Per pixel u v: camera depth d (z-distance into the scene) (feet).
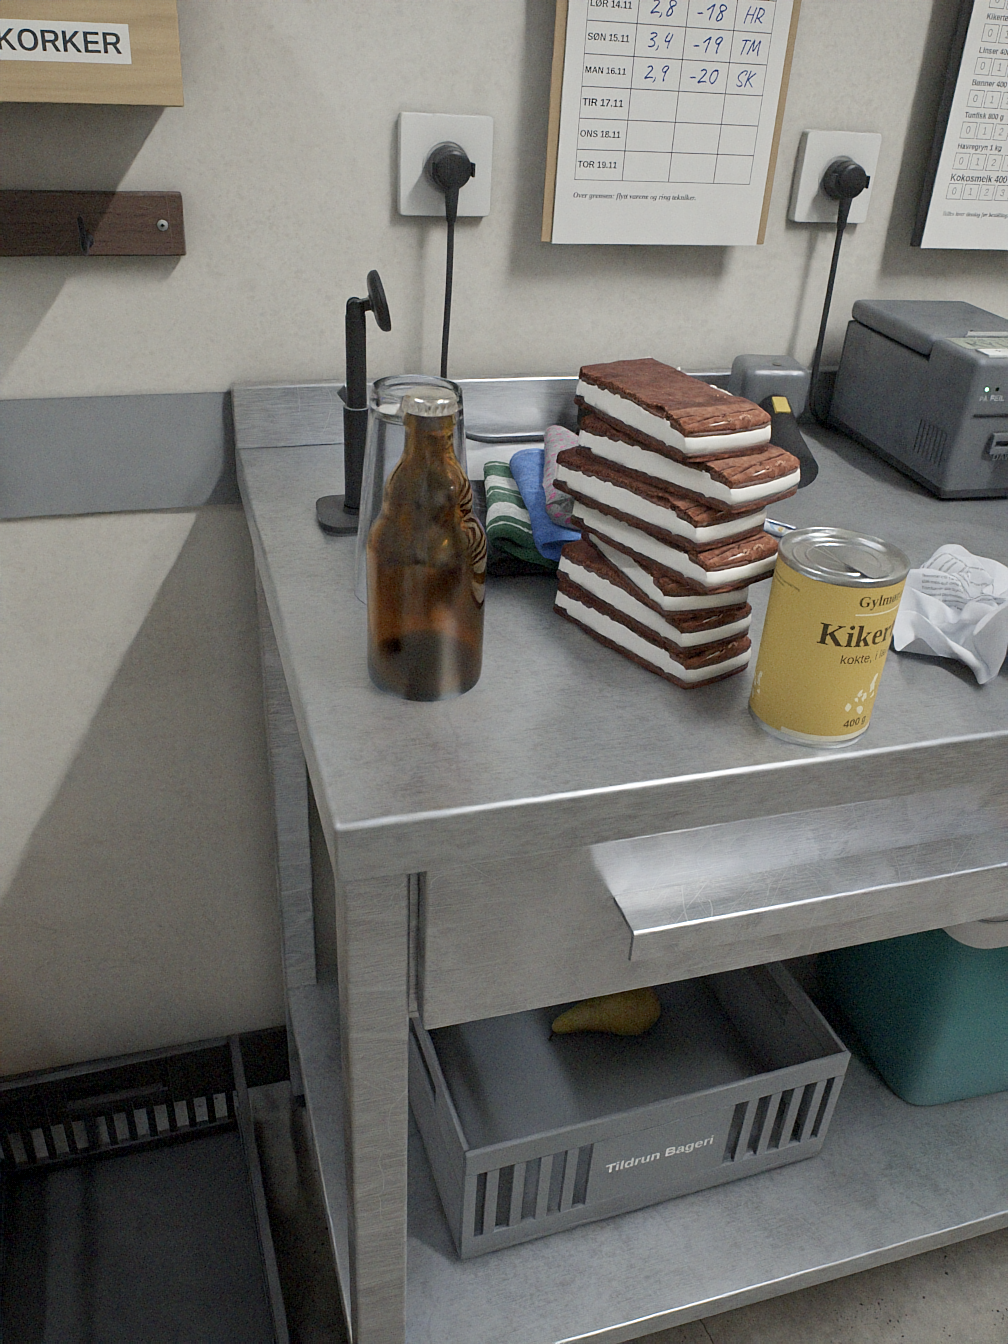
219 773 4.049
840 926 2.531
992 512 3.296
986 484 3.338
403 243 3.307
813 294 3.784
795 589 2.016
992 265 3.931
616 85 3.137
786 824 2.305
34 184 2.947
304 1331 3.973
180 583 3.638
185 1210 4.285
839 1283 4.237
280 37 2.944
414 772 1.989
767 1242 3.571
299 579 2.643
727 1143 3.816
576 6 3.003
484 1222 3.358
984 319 3.559
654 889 2.285
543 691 2.257
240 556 3.653
